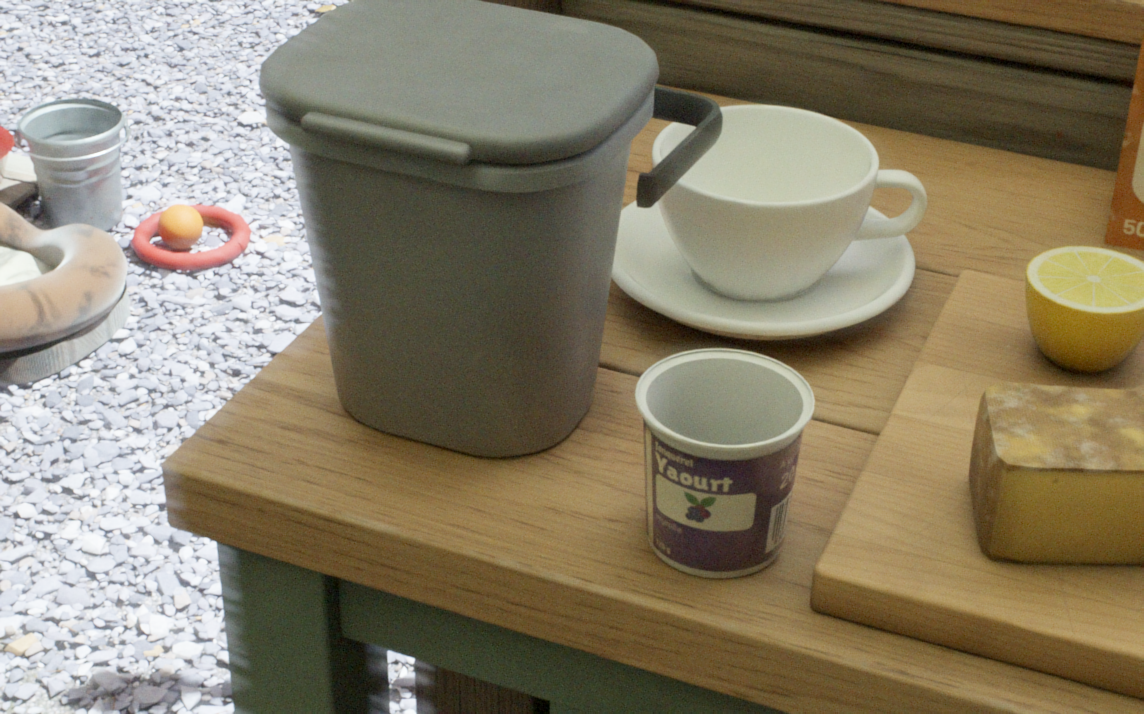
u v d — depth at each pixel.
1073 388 0.749
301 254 2.758
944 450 0.789
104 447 2.340
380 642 0.851
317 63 0.761
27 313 2.406
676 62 1.132
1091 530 0.716
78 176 2.724
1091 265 0.840
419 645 0.842
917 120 1.088
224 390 2.474
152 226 2.772
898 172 0.908
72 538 2.194
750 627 0.725
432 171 0.725
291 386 0.859
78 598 2.103
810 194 0.942
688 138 0.794
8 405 2.419
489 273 0.752
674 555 0.748
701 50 1.121
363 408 0.824
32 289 2.421
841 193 0.865
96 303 2.476
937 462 0.782
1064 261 0.843
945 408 0.816
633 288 0.891
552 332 0.777
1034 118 1.059
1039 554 0.723
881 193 1.024
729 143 0.945
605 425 0.837
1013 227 0.994
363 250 0.771
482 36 0.786
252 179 2.946
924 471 0.777
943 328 0.870
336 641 0.859
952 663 0.709
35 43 3.375
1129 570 0.725
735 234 0.867
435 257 0.758
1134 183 0.959
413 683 1.994
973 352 0.854
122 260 2.540
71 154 2.700
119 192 2.797
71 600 2.102
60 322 2.435
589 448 0.822
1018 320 0.877
